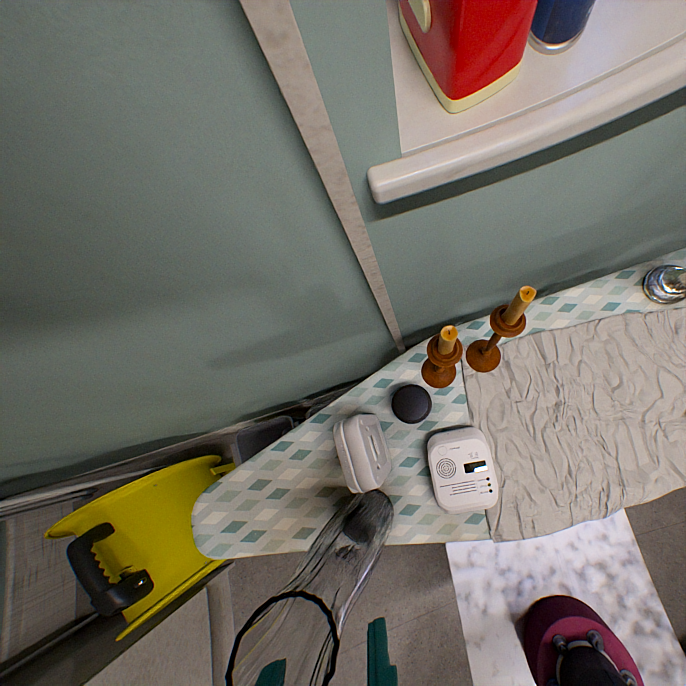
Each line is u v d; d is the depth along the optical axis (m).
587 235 0.521
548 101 0.250
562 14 0.235
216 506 0.367
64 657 0.979
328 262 0.342
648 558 1.186
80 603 1.169
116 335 0.362
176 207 0.230
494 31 0.212
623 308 0.410
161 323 0.361
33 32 0.155
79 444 0.756
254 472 0.373
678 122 0.339
